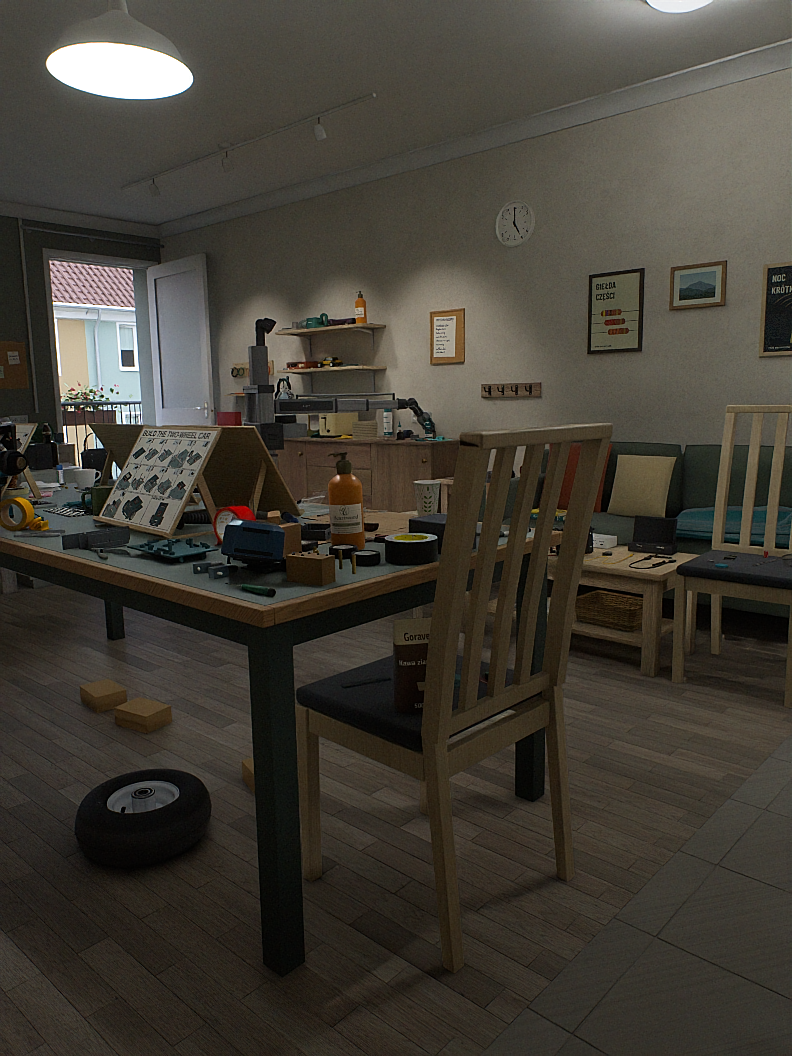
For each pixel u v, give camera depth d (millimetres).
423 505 2291
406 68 4050
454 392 5524
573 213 4749
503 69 4084
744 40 3796
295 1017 1427
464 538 1377
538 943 1607
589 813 2100
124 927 1679
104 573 1736
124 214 7109
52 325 7011
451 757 1540
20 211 6703
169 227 7488
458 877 1832
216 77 4120
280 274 6587
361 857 1919
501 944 1606
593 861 1885
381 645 3548
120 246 7420
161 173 5734
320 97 4420
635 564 3163
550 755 1795
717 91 4118
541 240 4916
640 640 3132
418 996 1471
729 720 2675
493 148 5062
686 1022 1400
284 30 3607
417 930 1653
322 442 5857
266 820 1490
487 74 4144
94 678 3192
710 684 3006
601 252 4661
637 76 4207
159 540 2047
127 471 2348
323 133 4619
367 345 6025
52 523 2388
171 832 1884
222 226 7023
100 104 4465
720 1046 1347
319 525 2112
